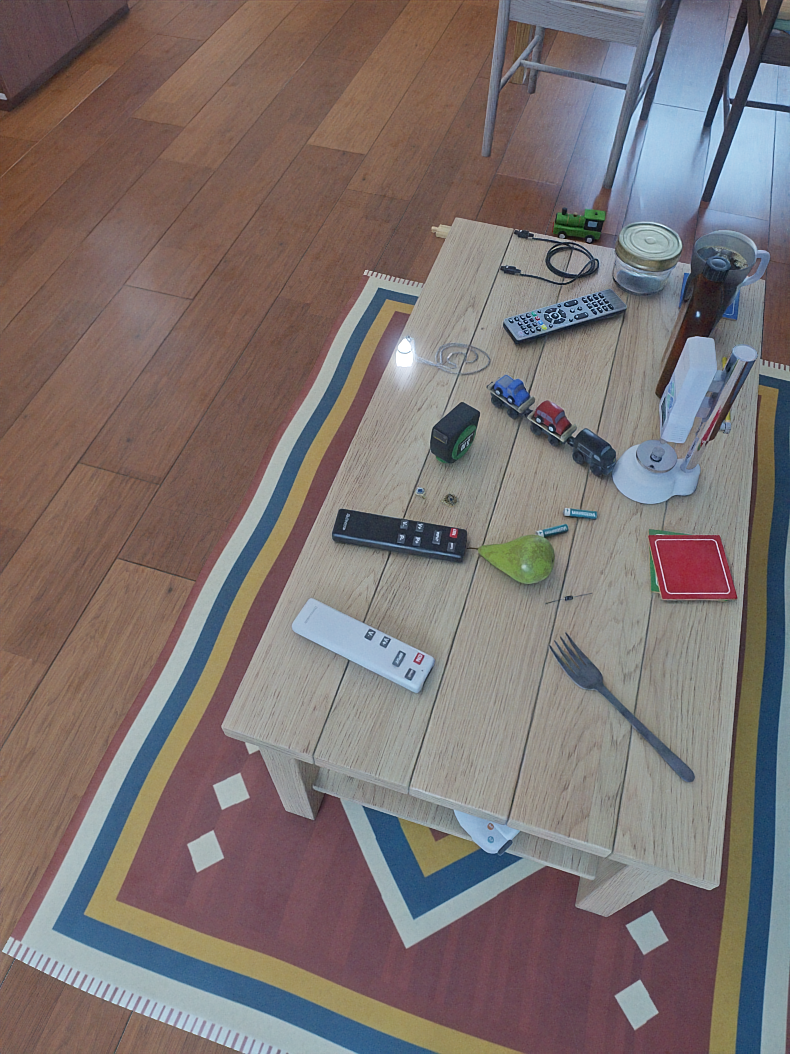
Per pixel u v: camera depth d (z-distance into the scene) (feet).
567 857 3.480
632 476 3.365
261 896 3.736
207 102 7.950
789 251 6.644
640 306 4.149
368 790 3.640
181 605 4.645
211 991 3.494
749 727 4.222
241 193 7.031
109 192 7.030
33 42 7.709
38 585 4.711
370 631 2.970
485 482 3.468
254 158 7.358
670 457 3.341
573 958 3.600
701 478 3.494
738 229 6.814
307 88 8.123
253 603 4.629
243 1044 3.381
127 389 5.642
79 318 6.067
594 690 2.919
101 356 5.832
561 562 3.236
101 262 6.459
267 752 3.159
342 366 5.745
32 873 3.794
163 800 3.978
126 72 8.299
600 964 3.586
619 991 3.524
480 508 3.387
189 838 3.883
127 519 4.992
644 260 3.960
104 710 4.272
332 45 8.681
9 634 4.525
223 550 4.831
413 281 6.302
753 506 5.070
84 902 3.696
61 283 6.304
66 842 3.849
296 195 7.021
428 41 8.756
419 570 3.207
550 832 2.631
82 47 8.578
